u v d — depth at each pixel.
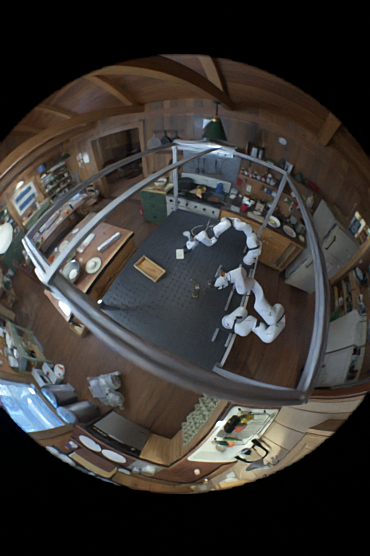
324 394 0.527
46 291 1.230
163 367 0.212
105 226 1.717
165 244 1.675
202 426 0.786
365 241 0.865
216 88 0.300
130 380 1.566
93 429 0.540
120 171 5.089
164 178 2.291
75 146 2.087
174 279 1.449
